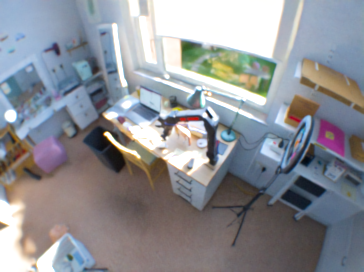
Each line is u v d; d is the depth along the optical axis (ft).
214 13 2.976
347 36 1.593
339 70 2.009
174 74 5.377
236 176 6.066
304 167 3.039
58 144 6.082
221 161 3.800
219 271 3.836
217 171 3.850
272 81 3.402
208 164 3.707
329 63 2.054
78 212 5.165
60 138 7.919
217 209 5.236
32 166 6.590
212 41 3.471
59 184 5.961
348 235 2.852
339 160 2.656
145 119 4.871
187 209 5.304
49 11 4.785
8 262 3.173
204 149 4.072
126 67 6.324
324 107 2.585
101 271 3.488
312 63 2.130
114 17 4.788
